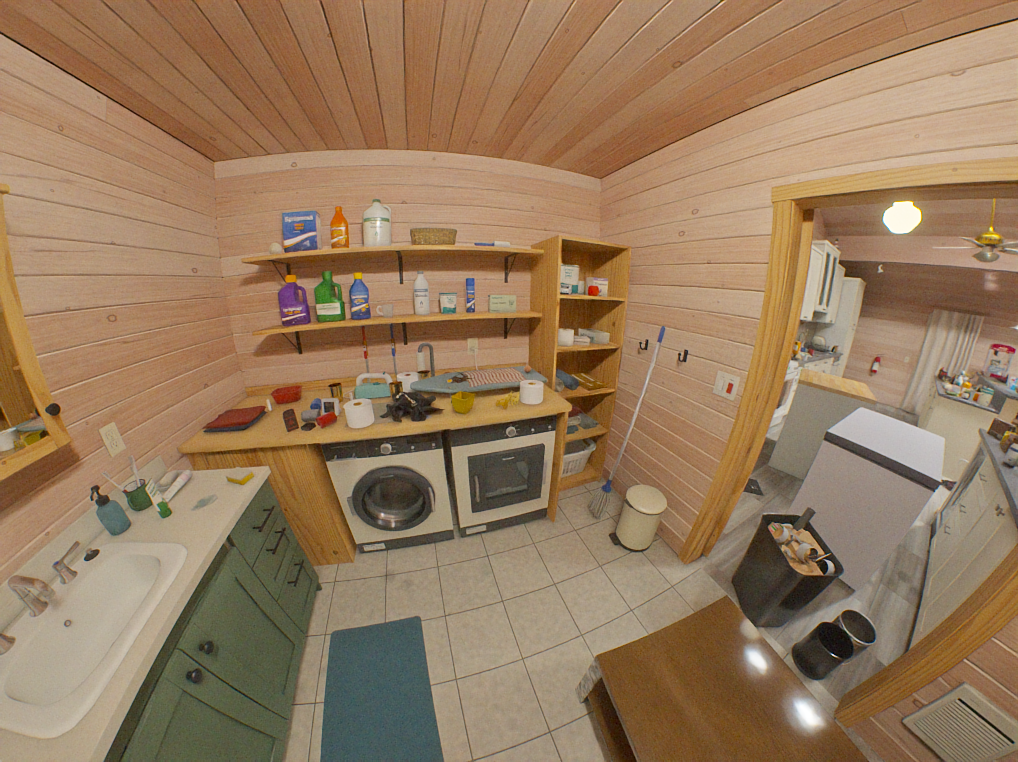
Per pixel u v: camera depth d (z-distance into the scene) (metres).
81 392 0.430
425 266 1.584
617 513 1.760
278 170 1.124
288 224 1.126
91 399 0.463
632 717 0.456
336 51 0.565
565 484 1.986
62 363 0.371
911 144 0.309
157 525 0.513
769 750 0.291
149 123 0.530
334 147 1.168
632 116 0.964
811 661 0.595
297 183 1.186
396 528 1.339
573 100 0.906
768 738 0.316
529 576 1.326
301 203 1.231
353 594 1.138
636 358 1.693
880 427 1.050
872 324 3.351
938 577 0.544
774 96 0.606
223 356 1.211
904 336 2.820
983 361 1.641
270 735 0.415
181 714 0.238
